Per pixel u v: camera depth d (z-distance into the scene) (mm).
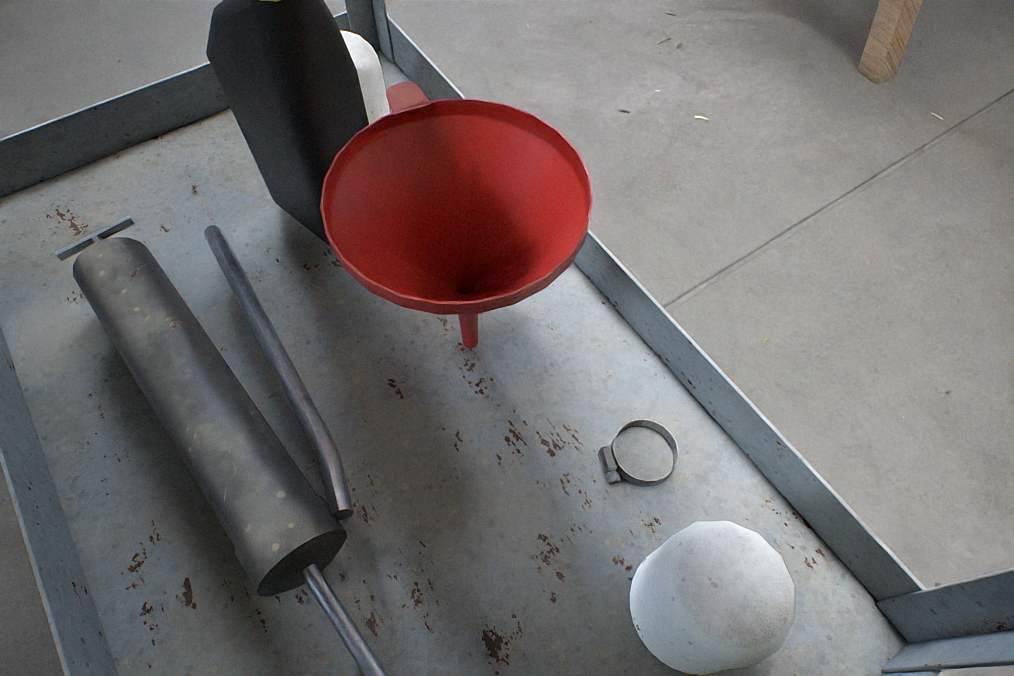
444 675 381
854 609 403
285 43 369
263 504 374
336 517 398
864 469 657
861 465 659
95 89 923
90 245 468
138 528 421
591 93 936
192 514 426
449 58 969
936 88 954
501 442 455
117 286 450
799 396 697
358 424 460
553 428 461
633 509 433
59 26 992
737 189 847
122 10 1015
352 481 439
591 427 462
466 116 392
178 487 435
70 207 556
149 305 444
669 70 964
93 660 362
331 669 382
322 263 530
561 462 448
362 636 365
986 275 783
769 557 333
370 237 373
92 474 438
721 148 884
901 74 968
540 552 418
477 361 487
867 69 956
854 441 672
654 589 342
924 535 625
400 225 397
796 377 709
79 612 376
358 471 443
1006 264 792
